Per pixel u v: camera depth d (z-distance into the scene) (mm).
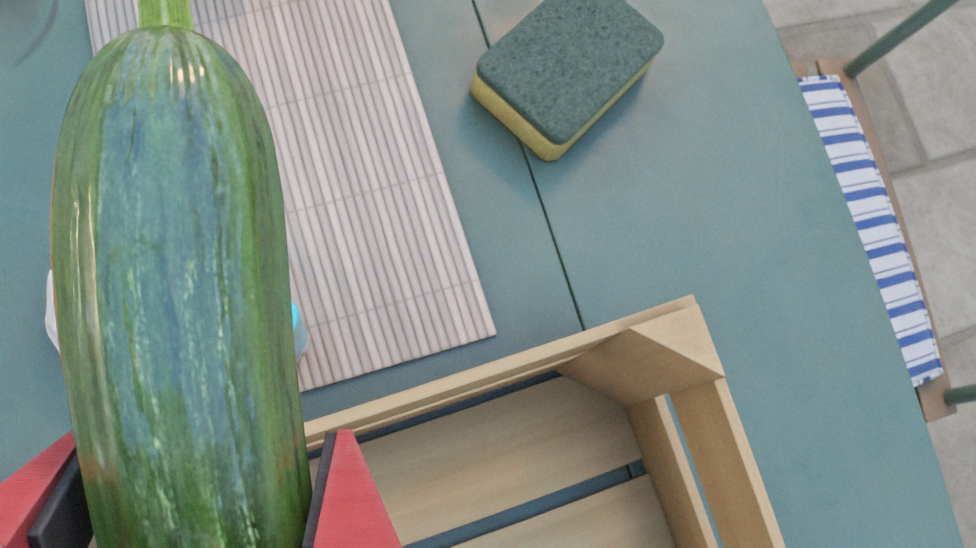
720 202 470
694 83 486
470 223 446
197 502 104
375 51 458
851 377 457
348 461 120
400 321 425
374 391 418
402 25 467
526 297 441
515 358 309
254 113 113
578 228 454
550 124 430
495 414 418
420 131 450
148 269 101
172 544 104
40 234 411
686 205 466
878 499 443
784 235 471
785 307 461
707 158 475
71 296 103
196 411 103
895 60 1426
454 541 406
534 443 417
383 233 434
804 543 431
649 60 450
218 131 106
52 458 117
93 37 436
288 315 118
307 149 439
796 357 455
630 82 459
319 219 431
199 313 103
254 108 114
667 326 308
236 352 107
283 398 115
